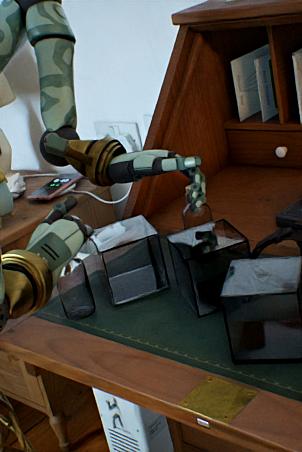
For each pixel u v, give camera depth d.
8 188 1.639
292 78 1.190
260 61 1.196
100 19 1.649
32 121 1.982
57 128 0.948
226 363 0.736
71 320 0.888
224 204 1.130
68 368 0.801
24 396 1.839
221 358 0.746
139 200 1.131
